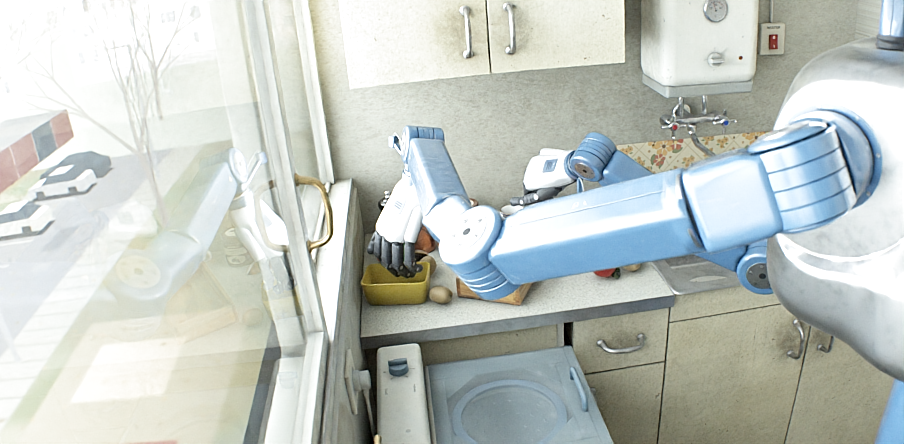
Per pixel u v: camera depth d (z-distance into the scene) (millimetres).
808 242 874
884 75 733
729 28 1547
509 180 1853
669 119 1729
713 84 1614
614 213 846
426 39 1397
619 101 1796
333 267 1331
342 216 1559
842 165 711
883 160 753
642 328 1505
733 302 1510
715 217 767
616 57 1465
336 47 1641
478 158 1814
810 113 789
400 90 1709
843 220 822
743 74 1603
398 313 1474
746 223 751
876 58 759
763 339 1572
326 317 1162
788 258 897
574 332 1484
